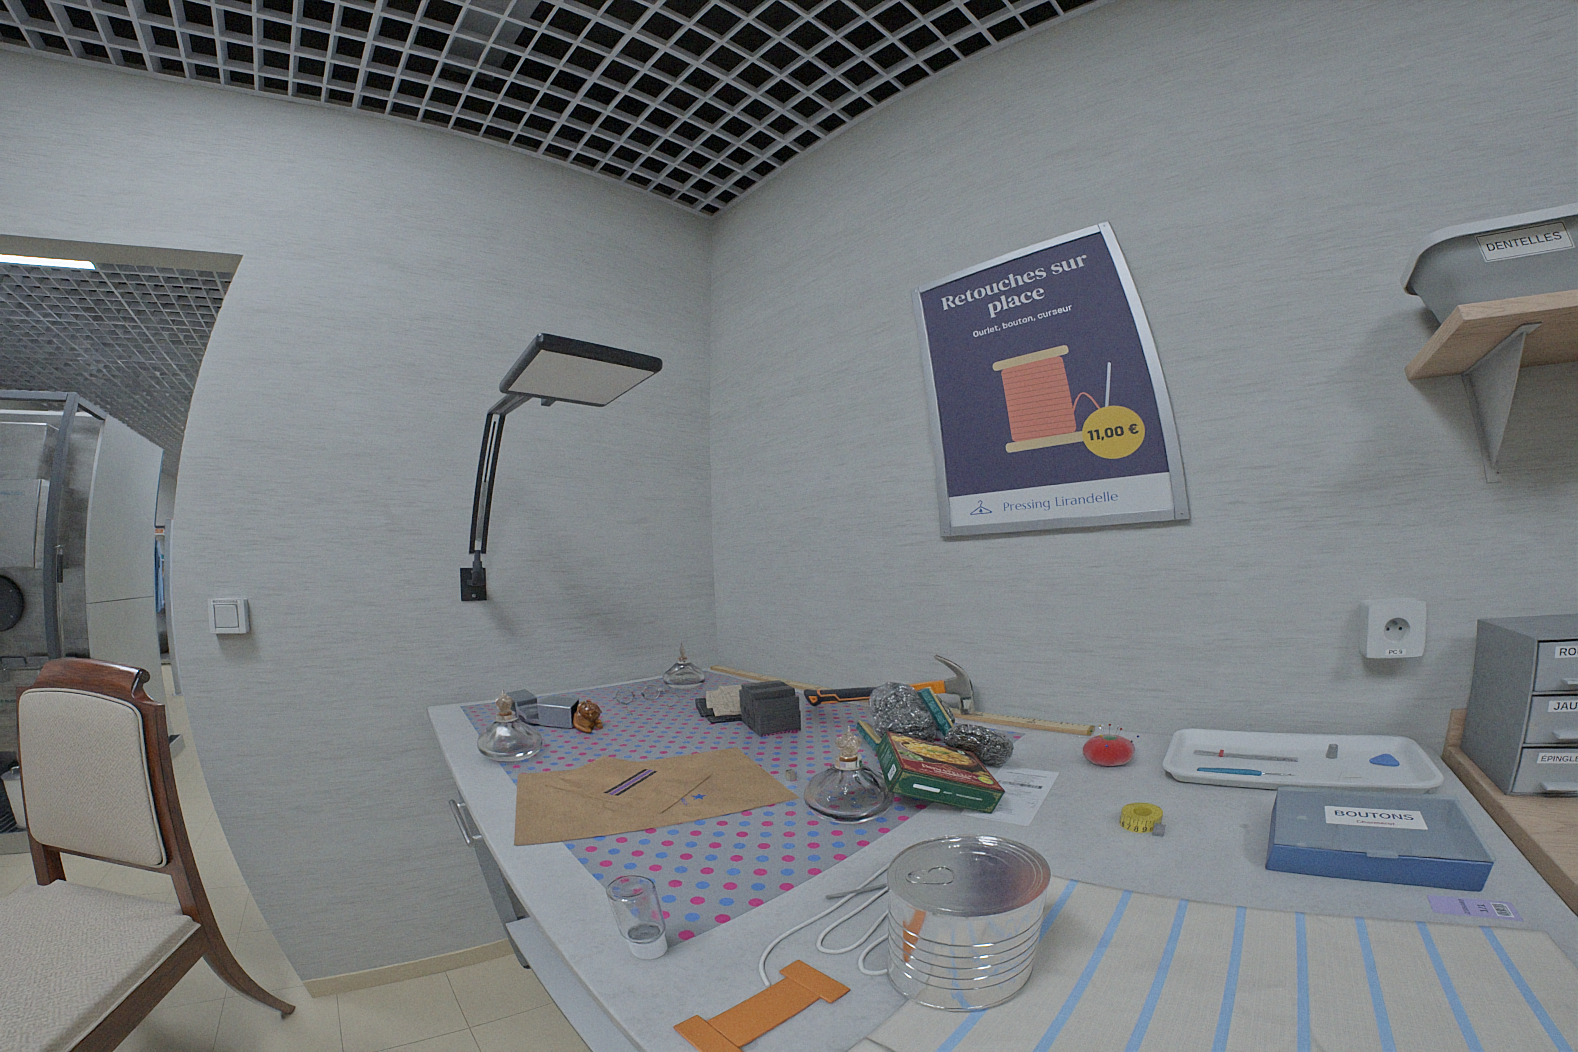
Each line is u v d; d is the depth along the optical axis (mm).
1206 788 434
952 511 935
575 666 1178
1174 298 624
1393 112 252
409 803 839
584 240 1250
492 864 857
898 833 462
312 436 794
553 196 1172
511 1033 578
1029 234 794
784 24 1039
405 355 932
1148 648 674
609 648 1247
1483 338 223
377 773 808
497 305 1084
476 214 1020
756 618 1354
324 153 693
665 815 514
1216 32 394
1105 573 733
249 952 534
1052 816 454
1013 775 578
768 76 1314
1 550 596
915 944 218
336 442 831
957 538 936
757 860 419
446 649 969
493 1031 571
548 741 756
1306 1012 102
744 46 1145
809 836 467
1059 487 785
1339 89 296
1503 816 158
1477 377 284
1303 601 507
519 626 1094
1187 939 210
